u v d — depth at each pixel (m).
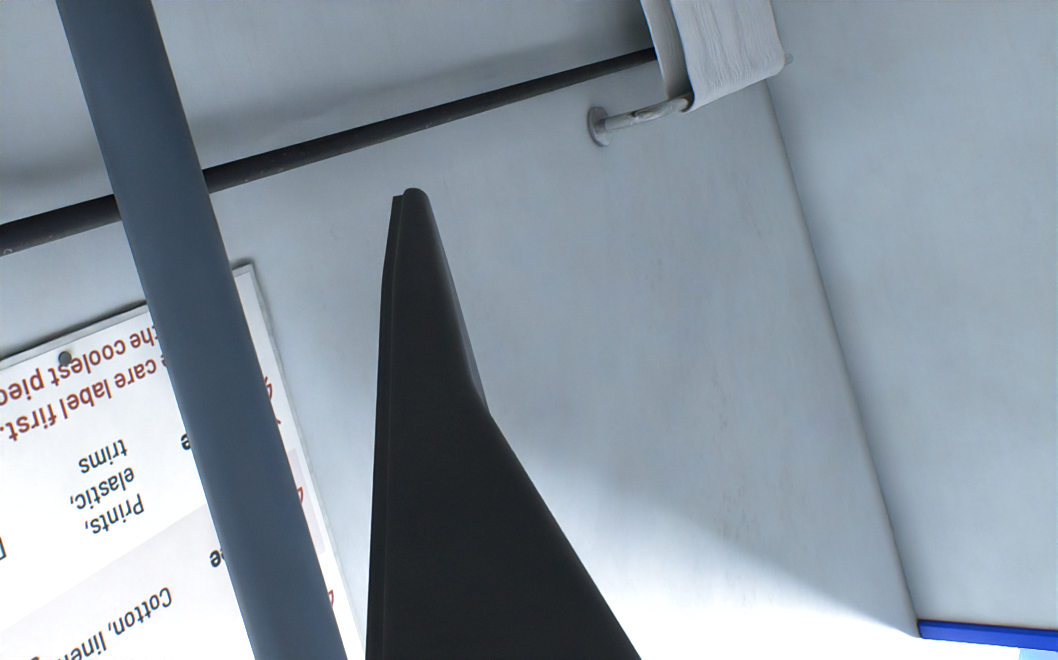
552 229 0.966
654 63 1.223
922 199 1.423
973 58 1.350
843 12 1.436
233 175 0.622
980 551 1.473
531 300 0.914
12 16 0.570
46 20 0.586
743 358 1.248
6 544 0.503
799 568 1.249
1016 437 1.412
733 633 1.081
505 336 0.872
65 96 0.585
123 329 0.579
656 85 1.214
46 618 0.510
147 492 0.569
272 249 0.685
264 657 0.347
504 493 0.060
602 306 1.009
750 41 1.268
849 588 1.362
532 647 0.051
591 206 1.033
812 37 1.469
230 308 0.348
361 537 0.694
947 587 1.512
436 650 0.052
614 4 1.171
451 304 0.078
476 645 0.052
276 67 0.723
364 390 0.725
